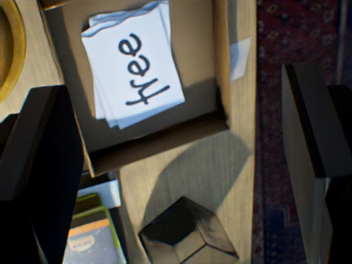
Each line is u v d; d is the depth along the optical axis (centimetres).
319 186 8.1
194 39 50.7
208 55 52.7
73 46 46.4
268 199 217.2
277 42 160.2
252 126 63.0
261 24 153.1
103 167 54.3
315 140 8.7
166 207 67.7
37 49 45.7
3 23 27.3
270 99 176.4
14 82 30.5
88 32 45.5
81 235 55.5
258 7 148.5
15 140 9.7
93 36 45.8
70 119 11.6
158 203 66.5
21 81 47.3
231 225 76.2
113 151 55.7
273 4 149.6
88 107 51.7
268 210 223.0
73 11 44.1
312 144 8.6
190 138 55.9
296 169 10.2
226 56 49.7
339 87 10.5
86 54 47.5
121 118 53.4
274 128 187.4
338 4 158.4
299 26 158.9
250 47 54.5
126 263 68.6
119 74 49.7
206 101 56.9
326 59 173.1
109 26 45.9
